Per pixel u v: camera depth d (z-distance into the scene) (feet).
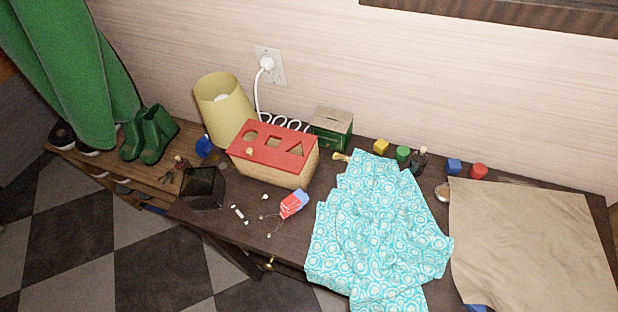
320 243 2.141
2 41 2.210
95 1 2.617
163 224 5.140
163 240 4.968
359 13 1.829
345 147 2.563
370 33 1.912
